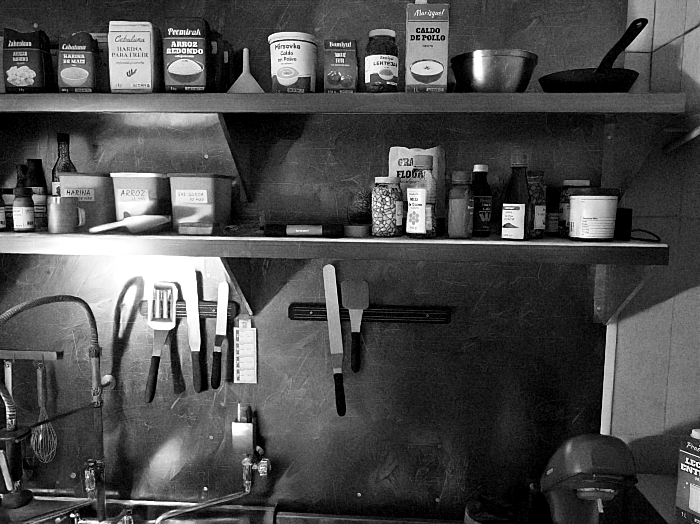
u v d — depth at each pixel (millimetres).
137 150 1592
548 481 1418
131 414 1681
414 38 1248
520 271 1559
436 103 1234
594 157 1513
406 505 1655
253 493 1682
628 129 1412
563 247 1250
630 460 1249
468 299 1577
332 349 1595
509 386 1597
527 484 1624
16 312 1297
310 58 1296
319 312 1588
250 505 1687
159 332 1618
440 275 1574
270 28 1531
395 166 1428
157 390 1667
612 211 1263
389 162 1441
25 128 1606
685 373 1562
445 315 1566
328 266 1569
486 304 1575
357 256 1282
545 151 1519
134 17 1552
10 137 1612
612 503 1616
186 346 1646
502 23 1491
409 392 1617
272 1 1523
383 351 1609
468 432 1619
